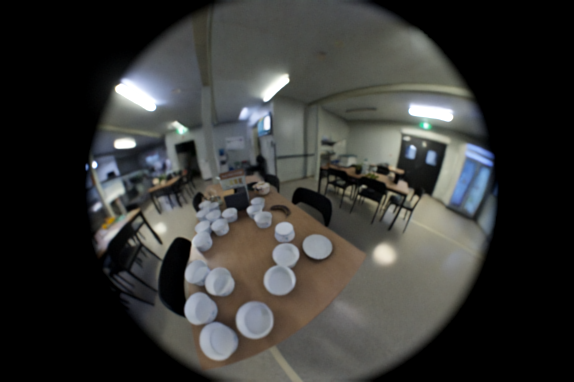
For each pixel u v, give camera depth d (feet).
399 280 1.935
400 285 1.764
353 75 3.578
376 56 1.657
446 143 3.856
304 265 1.289
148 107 2.210
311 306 0.771
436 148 5.245
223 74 3.234
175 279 0.783
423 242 2.833
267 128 8.571
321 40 1.672
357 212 6.094
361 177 4.956
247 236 1.782
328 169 6.707
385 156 11.330
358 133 13.641
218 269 0.994
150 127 4.457
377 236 4.095
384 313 1.228
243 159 17.206
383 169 8.765
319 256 1.352
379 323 1.034
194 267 0.963
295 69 3.799
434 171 6.109
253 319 0.604
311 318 0.645
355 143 14.662
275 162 9.616
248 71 3.565
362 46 1.443
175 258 1.039
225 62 2.405
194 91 3.650
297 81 5.094
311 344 0.996
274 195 3.339
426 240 2.841
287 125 8.880
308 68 3.662
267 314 0.675
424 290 1.110
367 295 1.933
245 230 1.922
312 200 3.229
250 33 1.221
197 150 12.061
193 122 8.914
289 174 11.069
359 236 4.314
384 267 2.616
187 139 10.491
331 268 1.205
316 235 1.727
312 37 1.575
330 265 1.251
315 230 1.934
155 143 9.423
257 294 0.892
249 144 15.383
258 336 0.404
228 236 1.735
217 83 3.851
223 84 4.167
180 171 7.546
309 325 1.482
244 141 16.134
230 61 2.448
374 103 6.287
